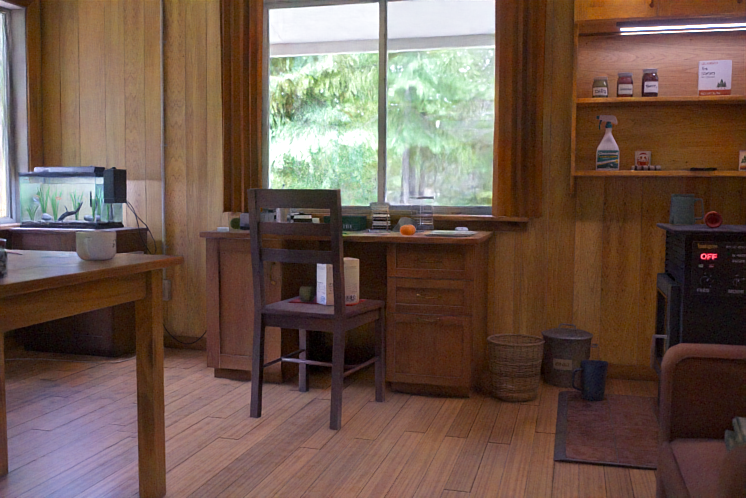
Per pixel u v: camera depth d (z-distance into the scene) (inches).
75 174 161.67
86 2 173.31
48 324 164.56
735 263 100.53
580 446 106.27
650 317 145.14
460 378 130.93
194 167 168.86
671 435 63.74
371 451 104.92
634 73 142.34
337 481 93.90
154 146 171.18
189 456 102.19
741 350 62.78
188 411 123.15
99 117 174.51
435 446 107.23
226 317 142.48
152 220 172.67
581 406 126.46
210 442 108.04
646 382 144.58
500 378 130.79
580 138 145.83
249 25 159.40
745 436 52.84
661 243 143.65
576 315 148.84
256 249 118.25
